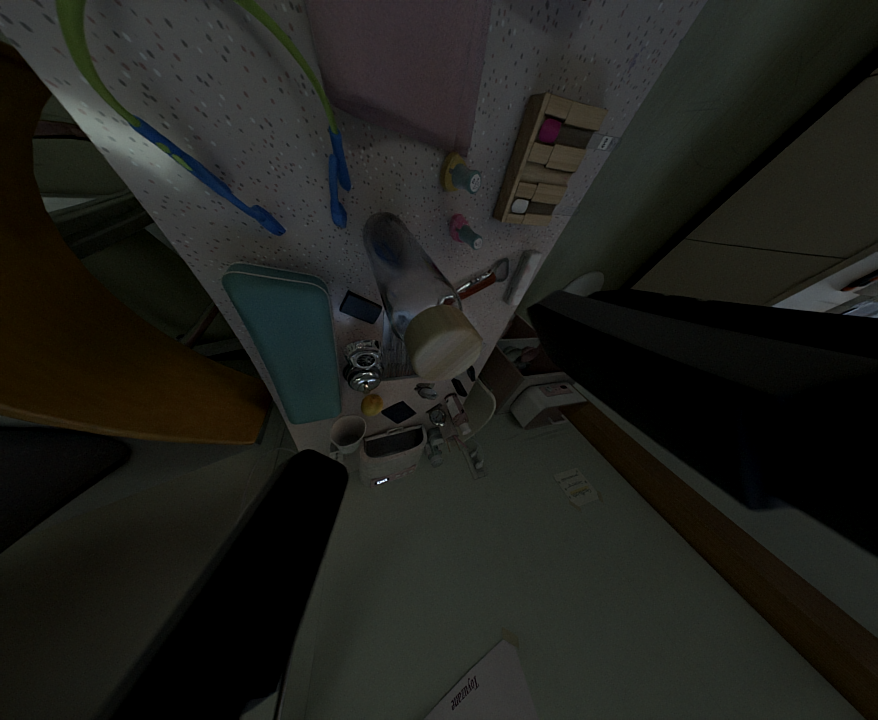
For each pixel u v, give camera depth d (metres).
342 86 0.191
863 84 1.201
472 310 0.423
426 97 0.220
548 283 1.460
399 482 0.806
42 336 0.274
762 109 1.200
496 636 0.638
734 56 1.018
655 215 1.383
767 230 1.302
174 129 0.204
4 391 0.257
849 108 1.211
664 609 0.788
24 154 0.244
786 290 1.264
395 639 0.595
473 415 0.862
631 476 1.044
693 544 0.936
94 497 0.581
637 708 0.651
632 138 1.049
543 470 0.987
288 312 0.258
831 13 1.066
